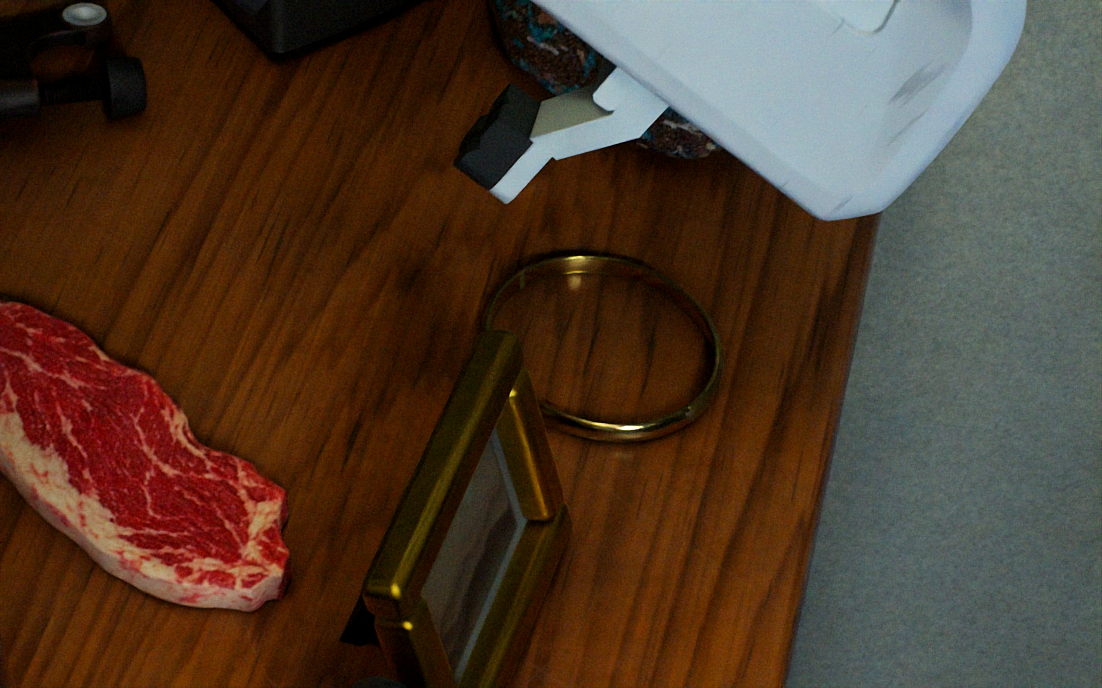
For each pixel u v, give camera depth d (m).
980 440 1.009
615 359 0.675
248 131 0.728
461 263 0.696
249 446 0.651
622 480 0.648
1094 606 1.063
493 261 0.697
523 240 0.703
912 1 0.541
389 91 0.741
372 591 0.544
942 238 0.940
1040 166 0.907
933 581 1.073
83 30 0.742
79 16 0.751
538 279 0.692
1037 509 1.029
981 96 0.547
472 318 0.683
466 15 0.764
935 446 1.017
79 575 0.623
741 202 0.715
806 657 1.125
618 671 0.609
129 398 0.647
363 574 0.626
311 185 0.714
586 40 0.558
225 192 0.711
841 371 0.676
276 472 0.646
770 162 0.565
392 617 0.548
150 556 0.615
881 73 0.551
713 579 0.628
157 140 0.724
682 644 0.615
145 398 0.647
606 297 0.690
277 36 0.738
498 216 0.709
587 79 0.721
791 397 0.668
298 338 0.676
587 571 0.629
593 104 0.582
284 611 0.618
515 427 0.600
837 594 1.092
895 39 0.546
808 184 0.566
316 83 0.742
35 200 0.707
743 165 0.725
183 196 0.710
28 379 0.650
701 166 0.724
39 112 0.717
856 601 1.092
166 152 0.721
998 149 0.906
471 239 0.702
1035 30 0.867
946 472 1.026
